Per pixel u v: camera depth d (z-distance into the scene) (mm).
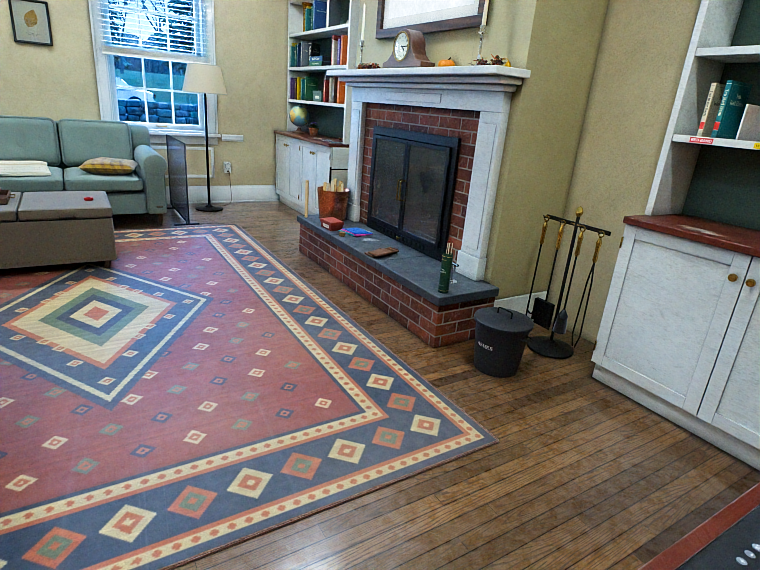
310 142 4834
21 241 2958
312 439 1802
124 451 1664
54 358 2180
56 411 1835
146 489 1515
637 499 1654
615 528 1527
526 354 2603
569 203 2837
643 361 2146
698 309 1928
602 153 2626
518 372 2412
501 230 2641
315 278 3448
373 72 3092
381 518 1490
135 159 4545
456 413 2031
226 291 3075
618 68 2498
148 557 1298
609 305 2249
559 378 2389
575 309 2883
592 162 2682
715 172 2162
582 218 2775
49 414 1815
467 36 2665
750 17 1990
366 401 2060
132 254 3598
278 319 2750
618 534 1506
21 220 2977
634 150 2475
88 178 3969
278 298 3036
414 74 2753
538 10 2284
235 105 5313
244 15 5070
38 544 1308
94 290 2924
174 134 5050
